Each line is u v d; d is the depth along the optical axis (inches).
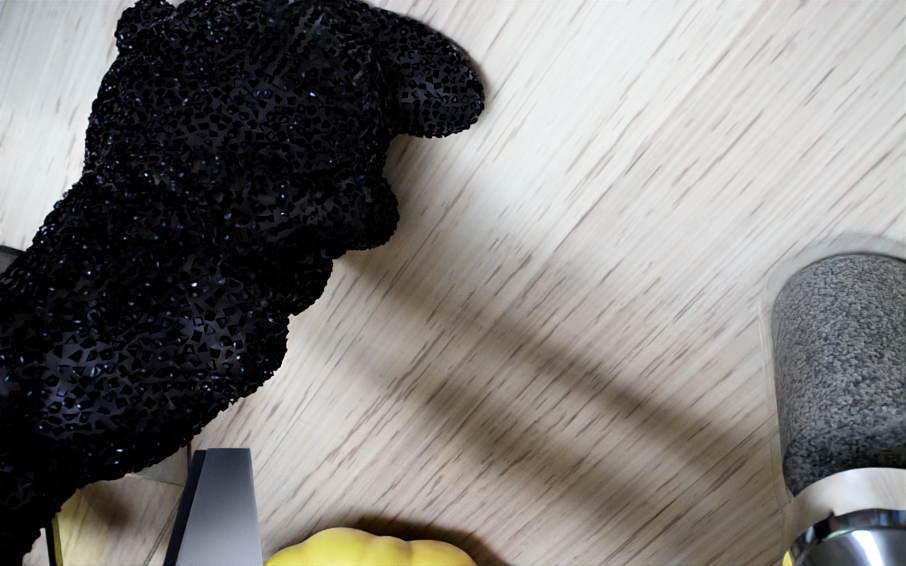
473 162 10.17
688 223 10.09
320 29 8.41
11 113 10.90
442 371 11.73
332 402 12.33
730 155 9.61
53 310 6.44
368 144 8.55
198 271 6.91
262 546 14.07
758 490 11.81
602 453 11.96
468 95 9.33
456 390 11.85
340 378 12.09
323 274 8.89
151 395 6.63
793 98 9.20
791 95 9.18
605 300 10.77
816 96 9.15
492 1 9.23
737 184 9.76
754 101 9.28
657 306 10.69
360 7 9.24
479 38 9.45
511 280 10.86
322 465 12.96
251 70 7.98
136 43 8.44
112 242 6.90
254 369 6.96
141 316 6.61
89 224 7.01
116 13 10.01
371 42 9.03
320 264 8.28
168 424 6.81
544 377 11.50
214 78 7.93
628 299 10.71
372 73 8.68
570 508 12.55
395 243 10.88
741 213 9.92
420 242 10.81
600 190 10.07
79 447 6.58
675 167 9.78
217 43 8.03
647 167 9.84
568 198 10.19
